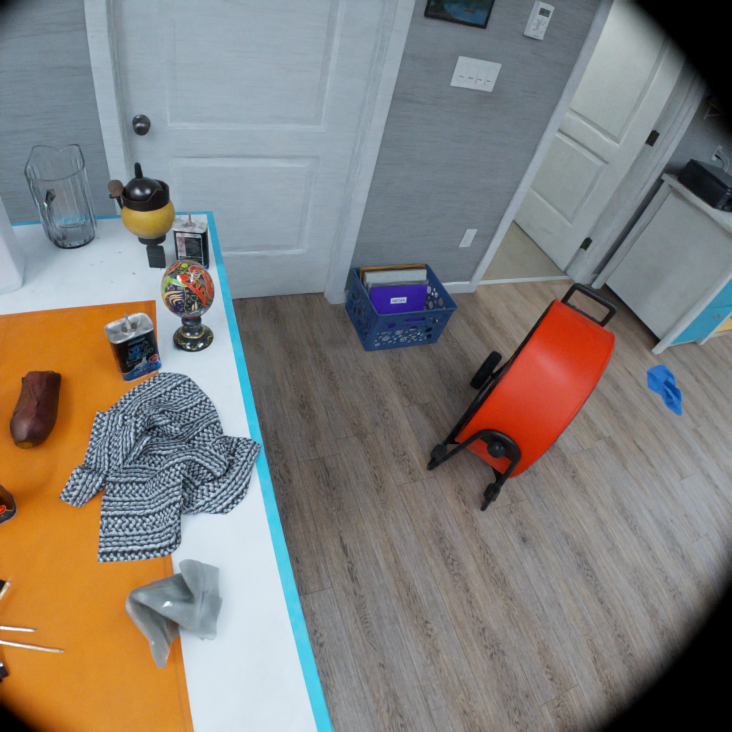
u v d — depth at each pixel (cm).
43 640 44.6
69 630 46.0
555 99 169.9
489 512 160.5
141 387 71.3
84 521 55.2
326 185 183.7
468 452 178.1
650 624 135.3
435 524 154.4
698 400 223.7
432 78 151.0
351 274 218.7
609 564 151.0
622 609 139.1
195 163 160.5
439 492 163.5
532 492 169.0
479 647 127.0
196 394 72.0
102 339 77.1
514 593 140.2
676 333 230.9
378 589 136.1
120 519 56.1
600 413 204.8
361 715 110.5
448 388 201.0
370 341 203.8
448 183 191.2
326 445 170.3
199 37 127.0
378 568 140.9
